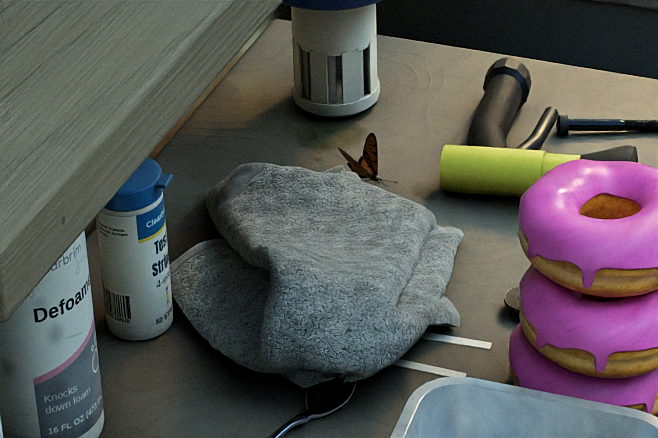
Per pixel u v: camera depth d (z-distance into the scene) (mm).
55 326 974
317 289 1044
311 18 1289
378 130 1313
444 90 1359
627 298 996
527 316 1002
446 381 1000
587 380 1005
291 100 1354
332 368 1027
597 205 1028
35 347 975
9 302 429
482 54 1404
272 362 1038
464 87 1362
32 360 979
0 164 452
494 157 1215
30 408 994
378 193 1166
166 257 1100
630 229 977
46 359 980
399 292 1067
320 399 1054
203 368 1086
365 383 1069
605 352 976
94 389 1015
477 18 1480
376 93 1333
